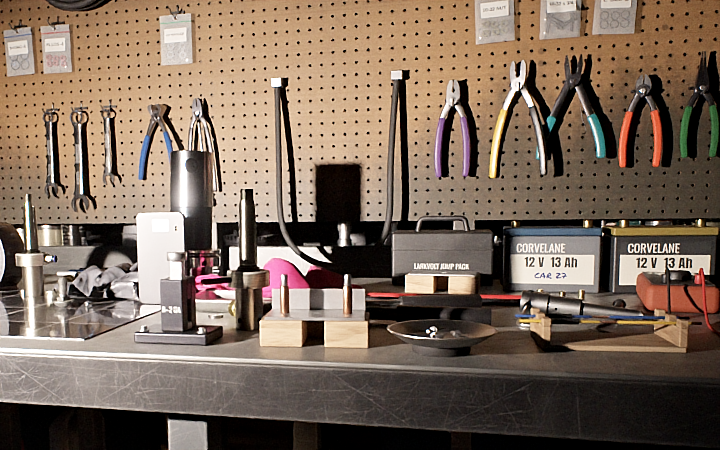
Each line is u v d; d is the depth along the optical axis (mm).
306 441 1472
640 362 706
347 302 820
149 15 1678
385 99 1563
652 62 1423
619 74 1440
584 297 1128
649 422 661
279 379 748
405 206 1579
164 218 1120
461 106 1497
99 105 1737
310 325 856
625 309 920
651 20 1414
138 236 1134
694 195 1431
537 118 1446
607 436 672
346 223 1751
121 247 1834
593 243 1180
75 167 1736
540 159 1449
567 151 1481
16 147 1808
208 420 827
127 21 1699
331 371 733
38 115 1782
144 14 1681
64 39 1718
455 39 1512
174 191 1217
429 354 747
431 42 1525
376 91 1566
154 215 1124
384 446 1963
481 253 1304
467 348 750
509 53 1488
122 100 1720
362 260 1559
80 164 1732
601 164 1468
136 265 1231
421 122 1549
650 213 1455
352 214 1611
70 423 2110
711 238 1140
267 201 1657
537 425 687
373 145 1581
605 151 1463
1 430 1927
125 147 1732
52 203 1801
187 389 777
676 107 1421
